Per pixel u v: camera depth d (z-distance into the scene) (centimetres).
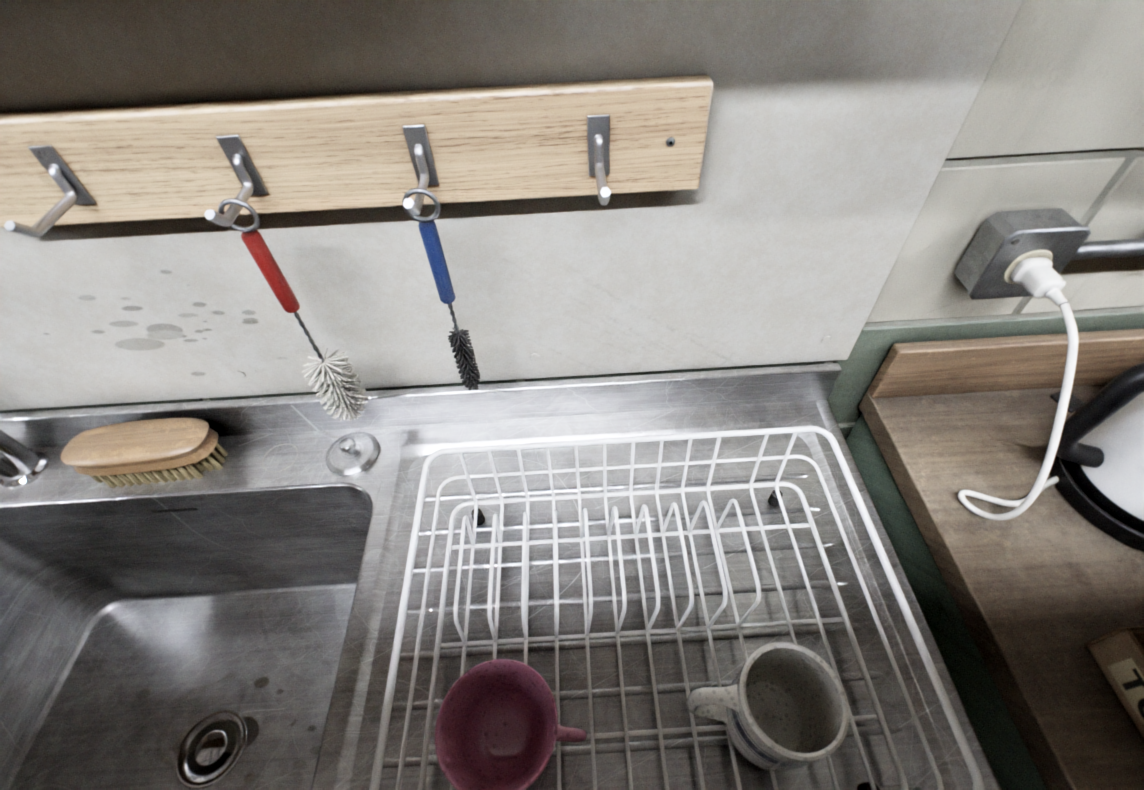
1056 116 47.3
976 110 46.5
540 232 52.9
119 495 67.1
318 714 75.9
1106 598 55.4
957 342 67.1
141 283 55.0
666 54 41.6
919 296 62.5
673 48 41.4
